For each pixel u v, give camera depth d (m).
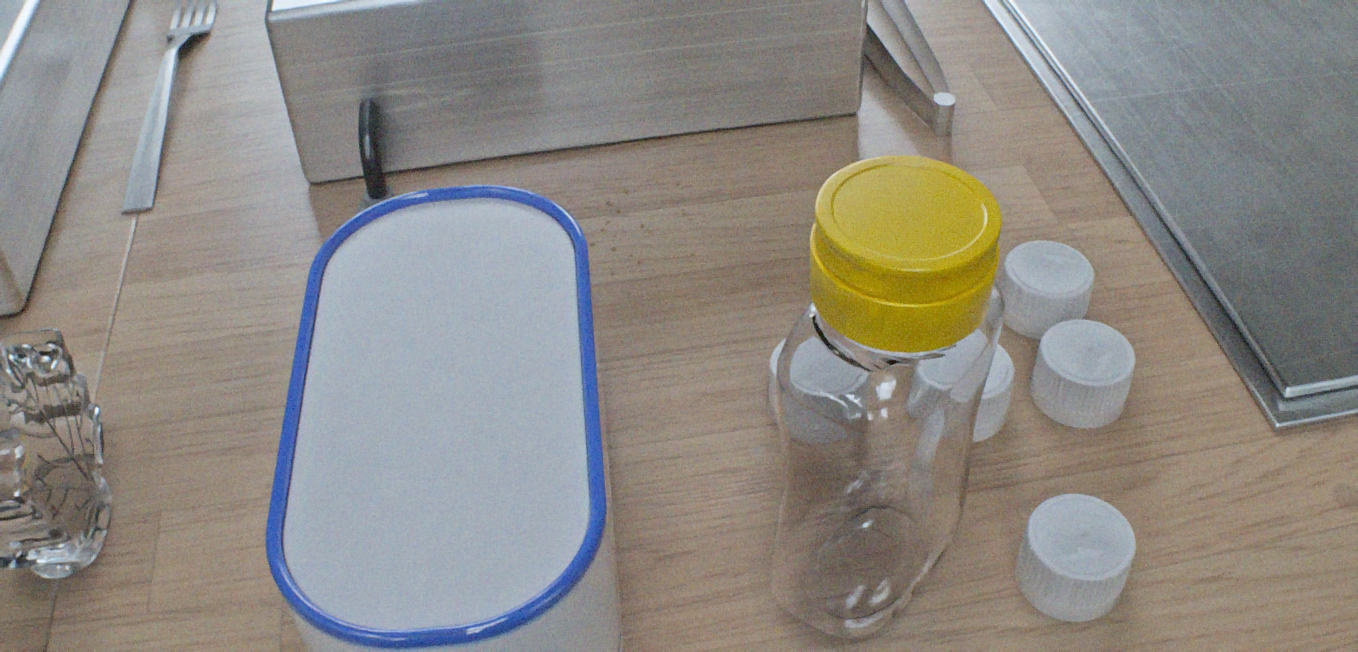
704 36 0.522
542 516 0.325
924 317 0.289
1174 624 0.367
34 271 0.498
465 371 0.364
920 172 0.307
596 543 0.316
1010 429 0.426
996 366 0.419
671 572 0.388
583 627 0.323
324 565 0.314
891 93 0.578
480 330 0.376
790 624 0.373
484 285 0.391
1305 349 0.437
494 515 0.325
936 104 0.543
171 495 0.414
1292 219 0.491
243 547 0.398
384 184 0.510
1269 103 0.553
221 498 0.413
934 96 0.546
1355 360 0.432
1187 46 0.590
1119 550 0.362
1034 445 0.421
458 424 0.349
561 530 0.321
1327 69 0.575
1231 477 0.407
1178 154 0.525
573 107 0.534
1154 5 0.620
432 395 0.357
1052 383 0.421
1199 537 0.390
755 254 0.496
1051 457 0.417
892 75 0.573
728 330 0.466
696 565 0.390
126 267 0.505
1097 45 0.590
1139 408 0.431
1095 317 0.465
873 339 0.297
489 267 0.397
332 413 0.353
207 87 0.603
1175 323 0.462
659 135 0.553
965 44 0.609
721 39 0.524
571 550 0.316
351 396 0.358
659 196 0.525
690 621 0.375
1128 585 0.378
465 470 0.336
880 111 0.567
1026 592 0.375
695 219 0.513
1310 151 0.526
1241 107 0.551
